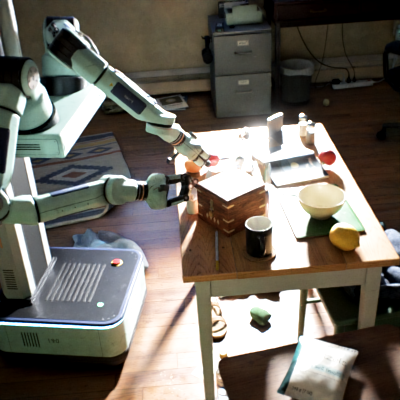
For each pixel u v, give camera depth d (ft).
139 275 8.480
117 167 12.824
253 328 8.502
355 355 4.924
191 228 6.321
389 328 5.279
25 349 7.877
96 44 15.605
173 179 6.349
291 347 5.152
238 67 14.169
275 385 4.810
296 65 15.394
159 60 15.915
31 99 6.063
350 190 6.797
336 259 5.733
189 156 6.602
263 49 13.992
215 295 5.941
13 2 14.964
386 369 4.887
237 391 4.780
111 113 15.411
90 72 5.961
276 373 4.915
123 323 7.676
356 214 6.373
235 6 13.960
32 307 7.823
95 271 8.394
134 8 15.214
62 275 8.366
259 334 8.394
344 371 4.731
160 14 15.327
